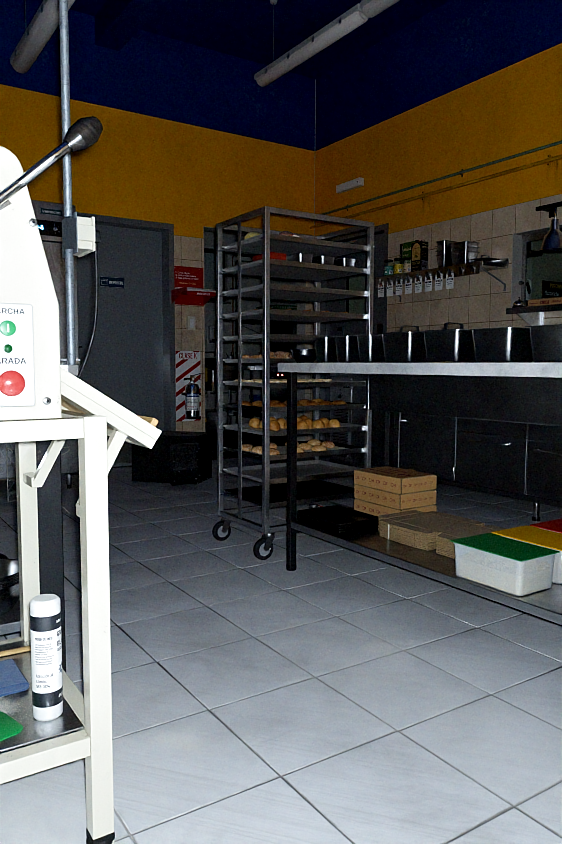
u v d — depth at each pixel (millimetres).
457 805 1387
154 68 5673
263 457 3073
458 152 5119
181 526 3768
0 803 1389
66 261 1716
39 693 1278
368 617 2420
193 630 2295
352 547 2592
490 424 4095
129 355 5887
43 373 1133
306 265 3136
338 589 2719
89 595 1214
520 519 3965
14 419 1117
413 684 1913
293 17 5384
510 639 2229
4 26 5028
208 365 8577
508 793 1428
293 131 6456
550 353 1845
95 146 5454
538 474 3829
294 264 3099
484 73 4888
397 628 2319
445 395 2264
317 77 6507
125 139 5582
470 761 1543
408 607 2520
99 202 5503
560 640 2222
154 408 6048
